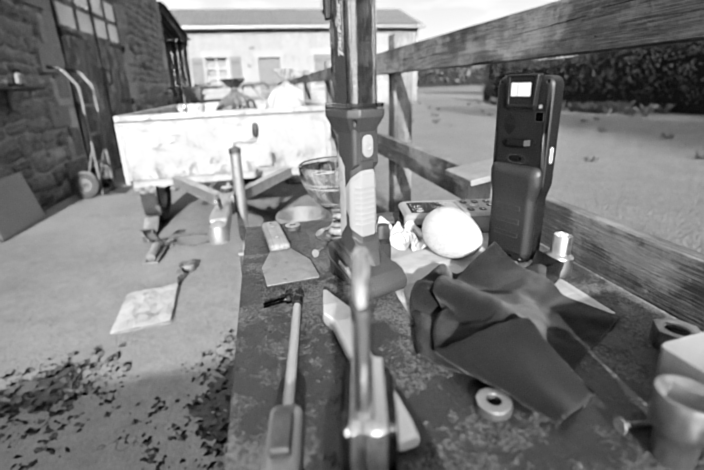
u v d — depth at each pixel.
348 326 0.347
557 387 0.272
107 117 5.069
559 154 5.264
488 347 0.295
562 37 0.738
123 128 2.095
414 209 0.592
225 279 2.105
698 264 0.539
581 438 0.245
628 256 0.645
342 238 0.442
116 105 5.425
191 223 3.013
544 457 0.234
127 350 1.550
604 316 0.360
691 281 0.550
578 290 0.414
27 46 3.473
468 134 7.502
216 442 1.128
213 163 2.249
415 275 0.460
